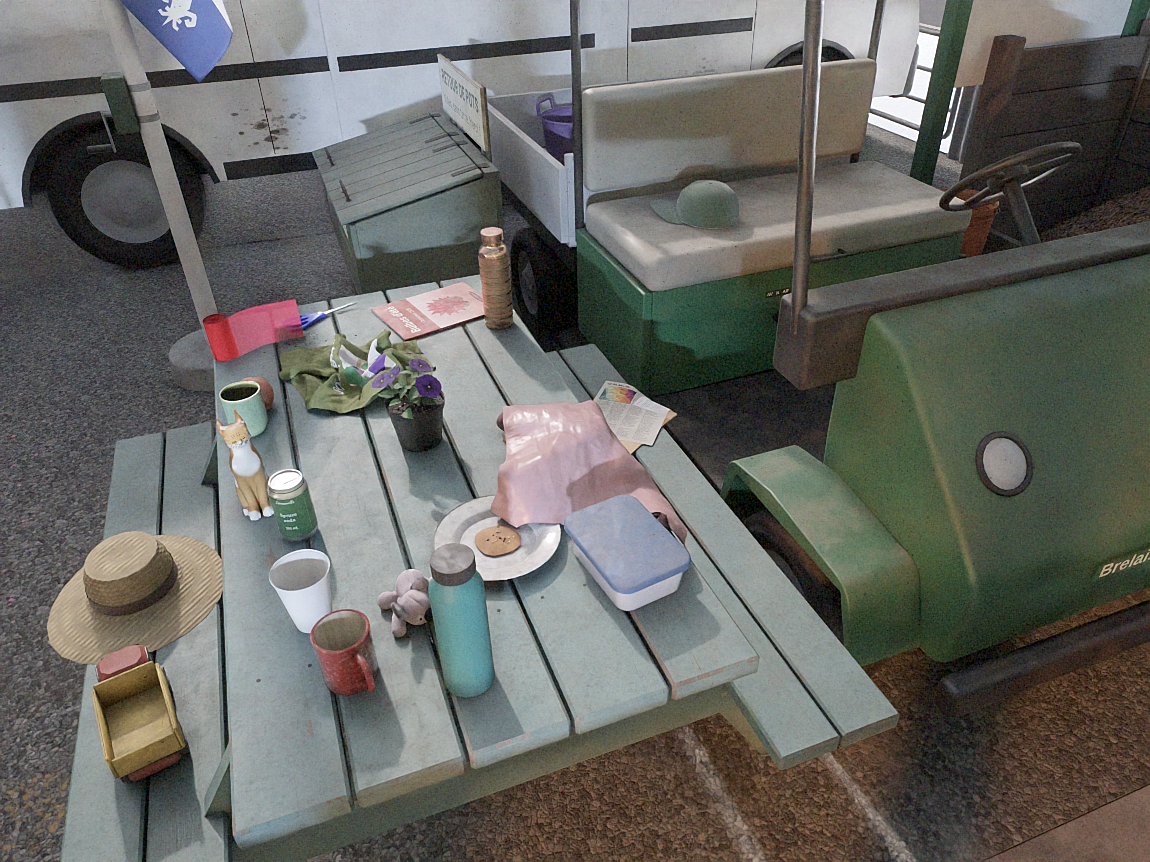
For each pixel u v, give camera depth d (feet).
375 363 6.164
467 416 5.823
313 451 5.517
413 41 13.408
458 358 6.491
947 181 16.831
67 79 12.140
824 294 5.666
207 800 4.501
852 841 5.757
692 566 4.569
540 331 11.463
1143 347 5.853
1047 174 7.226
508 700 3.872
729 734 6.468
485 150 9.054
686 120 8.827
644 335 8.058
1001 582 5.248
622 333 8.544
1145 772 6.138
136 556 5.580
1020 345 5.589
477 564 4.592
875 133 19.693
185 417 10.275
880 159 18.077
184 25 8.737
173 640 5.479
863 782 6.116
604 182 8.869
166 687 4.801
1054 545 5.374
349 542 4.781
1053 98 12.874
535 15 13.865
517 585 4.487
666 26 14.878
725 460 7.622
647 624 4.235
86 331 12.199
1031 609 5.597
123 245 13.680
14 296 13.227
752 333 8.540
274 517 4.975
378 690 3.933
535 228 10.918
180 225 10.043
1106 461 5.597
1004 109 12.516
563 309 11.150
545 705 3.846
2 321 12.516
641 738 5.374
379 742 3.703
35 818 6.010
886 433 5.669
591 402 5.542
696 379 8.601
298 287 13.299
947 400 5.367
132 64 9.009
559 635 4.186
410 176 9.152
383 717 3.809
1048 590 5.492
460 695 3.878
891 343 5.427
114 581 5.432
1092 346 5.741
